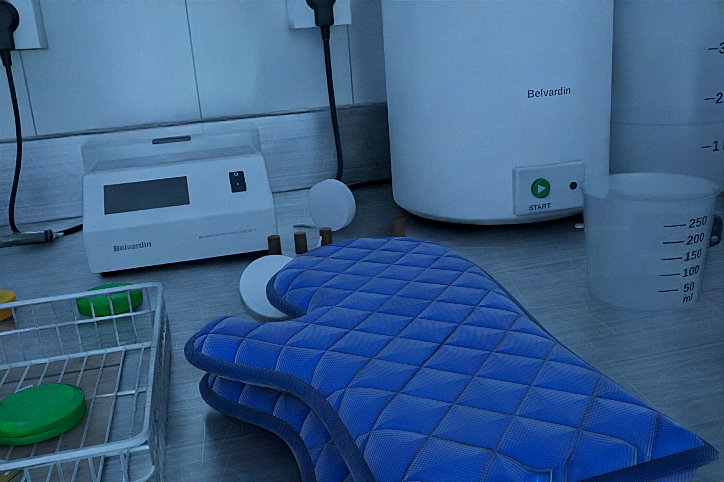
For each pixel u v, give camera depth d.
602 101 0.651
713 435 0.321
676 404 0.349
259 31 0.866
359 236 0.681
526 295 0.504
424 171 0.669
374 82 0.918
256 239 0.636
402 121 0.680
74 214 0.848
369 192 0.865
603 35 0.633
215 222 0.622
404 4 0.636
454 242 0.640
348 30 0.892
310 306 0.382
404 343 0.314
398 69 0.668
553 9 0.593
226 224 0.625
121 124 0.855
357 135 0.908
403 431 0.245
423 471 0.223
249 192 0.639
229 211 0.624
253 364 0.325
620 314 0.460
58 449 0.344
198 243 0.624
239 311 0.514
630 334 0.430
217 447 0.342
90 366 0.438
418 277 0.396
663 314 0.455
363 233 0.690
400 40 0.654
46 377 0.427
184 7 0.837
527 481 0.223
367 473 0.239
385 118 0.911
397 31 0.655
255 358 0.325
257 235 0.635
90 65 0.829
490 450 0.230
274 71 0.884
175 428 0.362
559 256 0.581
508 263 0.574
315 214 0.708
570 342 0.426
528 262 0.572
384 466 0.234
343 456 0.257
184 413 0.377
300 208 0.810
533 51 0.600
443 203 0.664
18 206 0.830
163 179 0.637
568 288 0.511
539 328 0.328
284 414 0.330
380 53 0.910
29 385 0.390
